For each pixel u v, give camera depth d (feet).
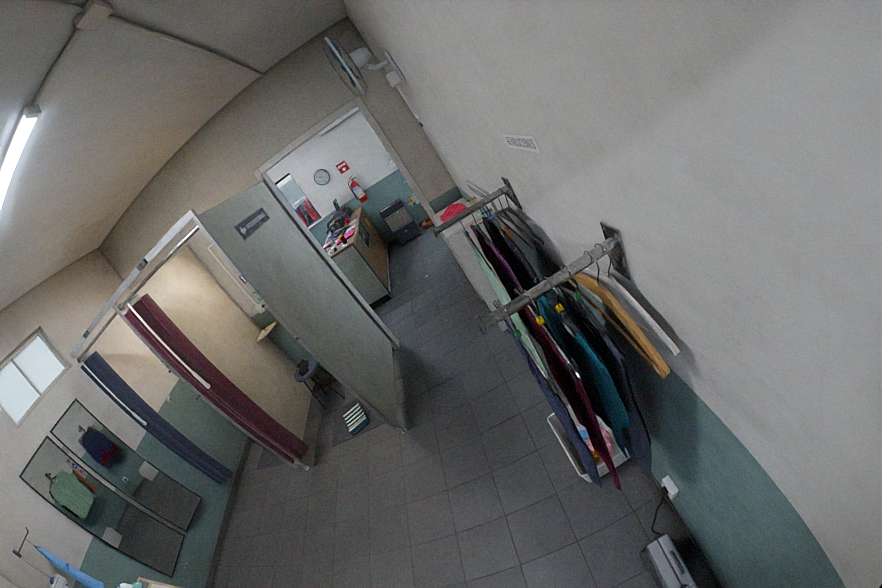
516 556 3.602
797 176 0.456
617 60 0.948
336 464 7.366
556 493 4.227
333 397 9.986
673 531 2.546
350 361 6.981
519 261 3.497
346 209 17.952
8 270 3.325
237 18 3.880
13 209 2.588
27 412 3.497
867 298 0.277
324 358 6.077
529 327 4.622
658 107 0.902
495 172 3.874
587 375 2.224
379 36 4.945
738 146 0.637
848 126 0.233
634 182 1.333
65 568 1.590
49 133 2.420
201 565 5.018
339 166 17.363
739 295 0.899
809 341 0.541
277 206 7.950
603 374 1.693
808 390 0.550
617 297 2.285
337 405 9.520
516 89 1.940
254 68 6.233
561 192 2.307
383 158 17.461
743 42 0.422
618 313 1.802
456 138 4.803
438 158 8.221
